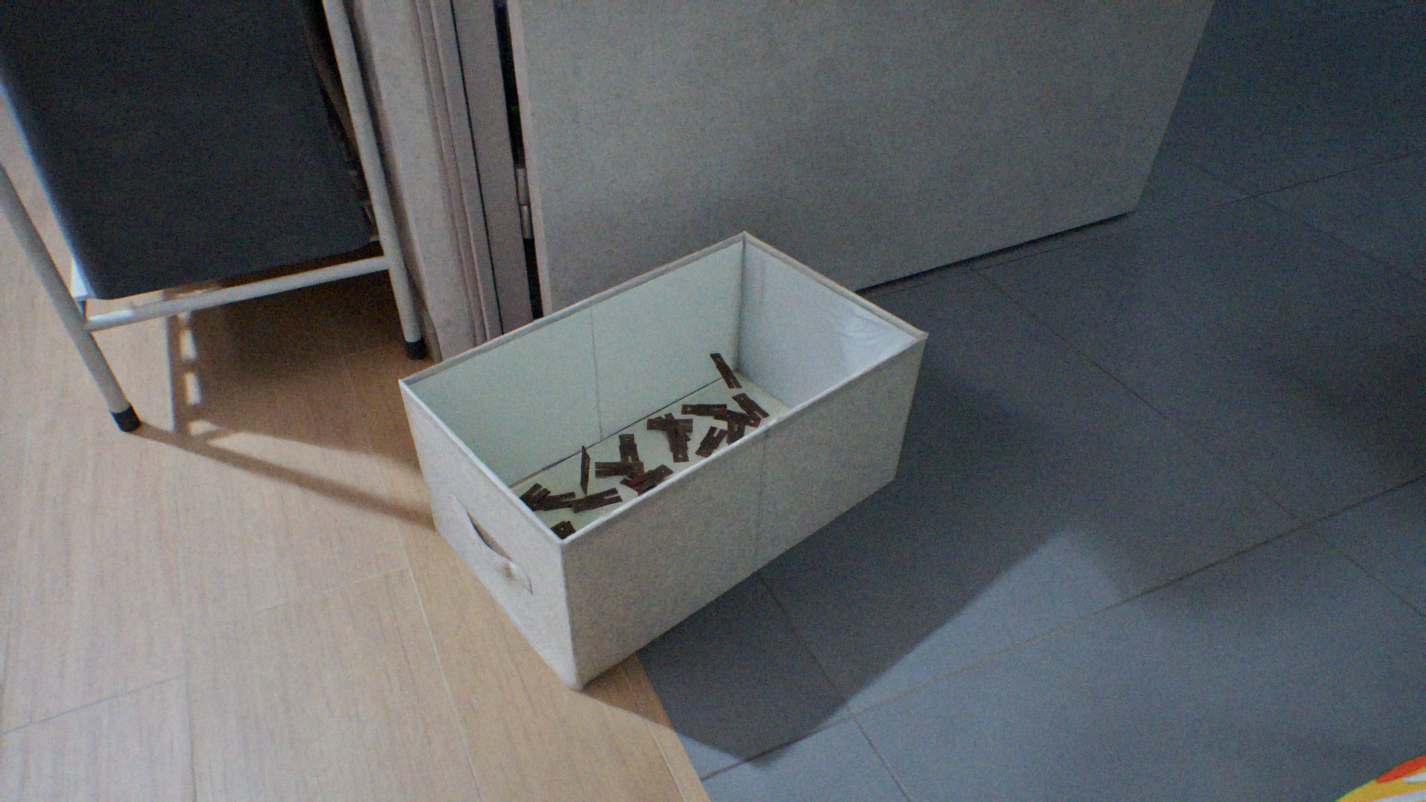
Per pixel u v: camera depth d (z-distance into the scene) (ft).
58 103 3.080
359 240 3.795
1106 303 4.492
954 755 2.735
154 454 3.699
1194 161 5.624
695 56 3.356
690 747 2.754
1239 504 3.494
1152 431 3.801
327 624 3.085
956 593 3.182
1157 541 3.357
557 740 2.771
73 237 3.354
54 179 3.211
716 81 3.457
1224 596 3.172
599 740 2.771
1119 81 4.412
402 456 3.691
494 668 2.958
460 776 2.686
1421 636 3.049
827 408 2.947
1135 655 2.995
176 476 3.606
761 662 2.975
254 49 3.237
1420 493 3.536
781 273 3.540
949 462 3.665
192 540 3.360
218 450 3.717
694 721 2.818
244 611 3.124
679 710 2.846
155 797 2.638
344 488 3.558
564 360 3.350
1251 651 3.006
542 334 3.211
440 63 3.149
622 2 3.114
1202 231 5.002
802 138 3.797
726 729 2.798
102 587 3.200
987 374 4.081
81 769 2.701
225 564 3.277
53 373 4.086
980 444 3.743
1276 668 2.958
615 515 2.506
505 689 2.901
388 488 3.558
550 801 2.630
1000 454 3.699
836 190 4.053
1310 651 3.006
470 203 3.462
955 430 3.806
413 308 4.000
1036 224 4.803
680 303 3.589
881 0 3.554
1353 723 2.813
